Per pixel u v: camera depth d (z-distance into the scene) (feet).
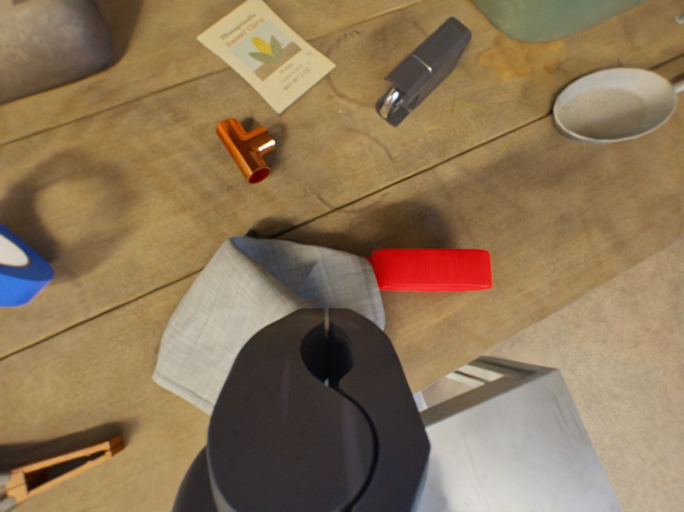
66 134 0.962
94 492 0.794
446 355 0.936
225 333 0.824
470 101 1.114
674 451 3.838
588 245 1.047
